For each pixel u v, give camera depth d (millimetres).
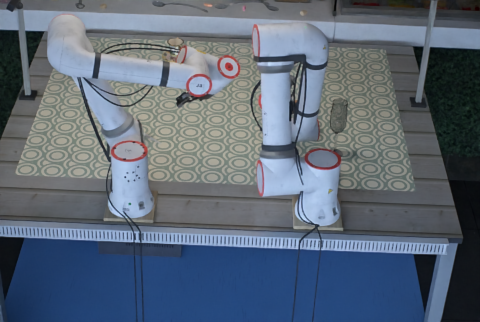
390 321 3565
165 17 4171
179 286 3681
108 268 3751
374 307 3624
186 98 3141
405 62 4040
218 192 3248
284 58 2931
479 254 4266
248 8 4249
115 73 2830
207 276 3734
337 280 3742
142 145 3064
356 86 3859
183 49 2989
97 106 3041
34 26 4206
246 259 3825
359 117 3668
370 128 3607
